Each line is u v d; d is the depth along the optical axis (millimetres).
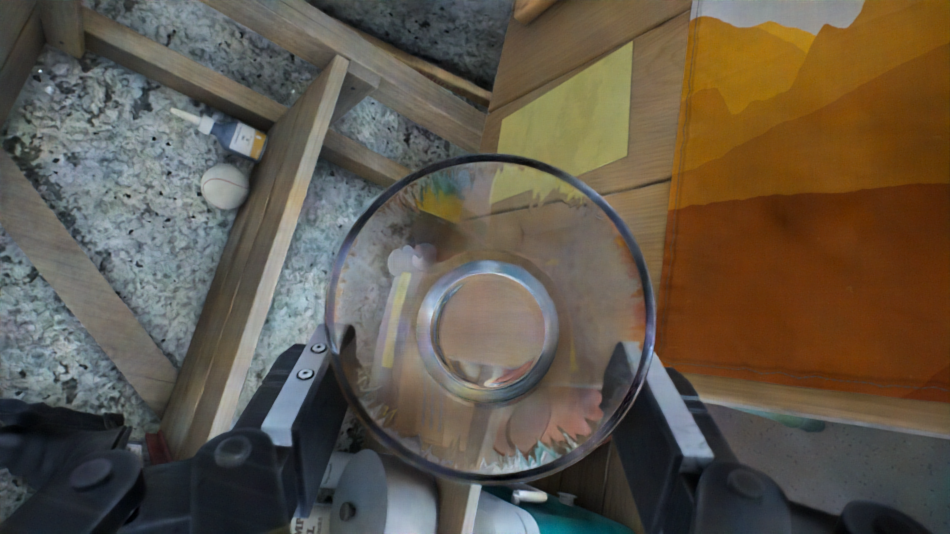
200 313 863
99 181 794
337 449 990
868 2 271
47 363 740
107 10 824
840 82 269
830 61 277
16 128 747
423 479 751
